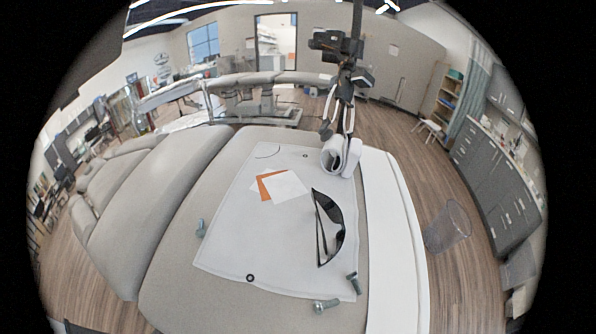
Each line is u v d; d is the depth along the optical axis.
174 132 0.573
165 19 1.704
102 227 0.271
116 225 0.278
